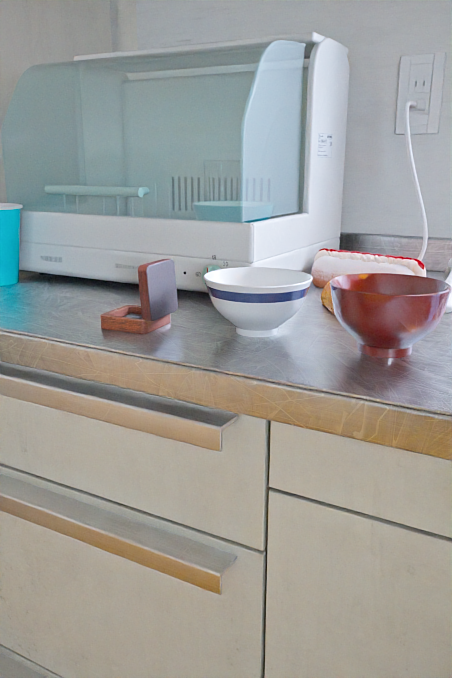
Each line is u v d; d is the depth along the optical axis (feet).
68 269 3.003
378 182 3.495
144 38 4.009
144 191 2.636
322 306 2.578
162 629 2.272
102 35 3.979
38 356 2.125
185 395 1.847
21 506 2.331
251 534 1.956
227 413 1.875
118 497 2.218
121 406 1.948
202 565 1.957
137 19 4.001
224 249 2.547
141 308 2.130
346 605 1.842
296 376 1.740
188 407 1.920
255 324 2.071
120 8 4.054
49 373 2.224
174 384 1.857
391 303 1.761
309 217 2.962
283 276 2.286
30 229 3.068
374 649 1.831
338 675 1.921
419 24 3.200
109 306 2.571
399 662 1.799
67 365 2.066
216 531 2.026
